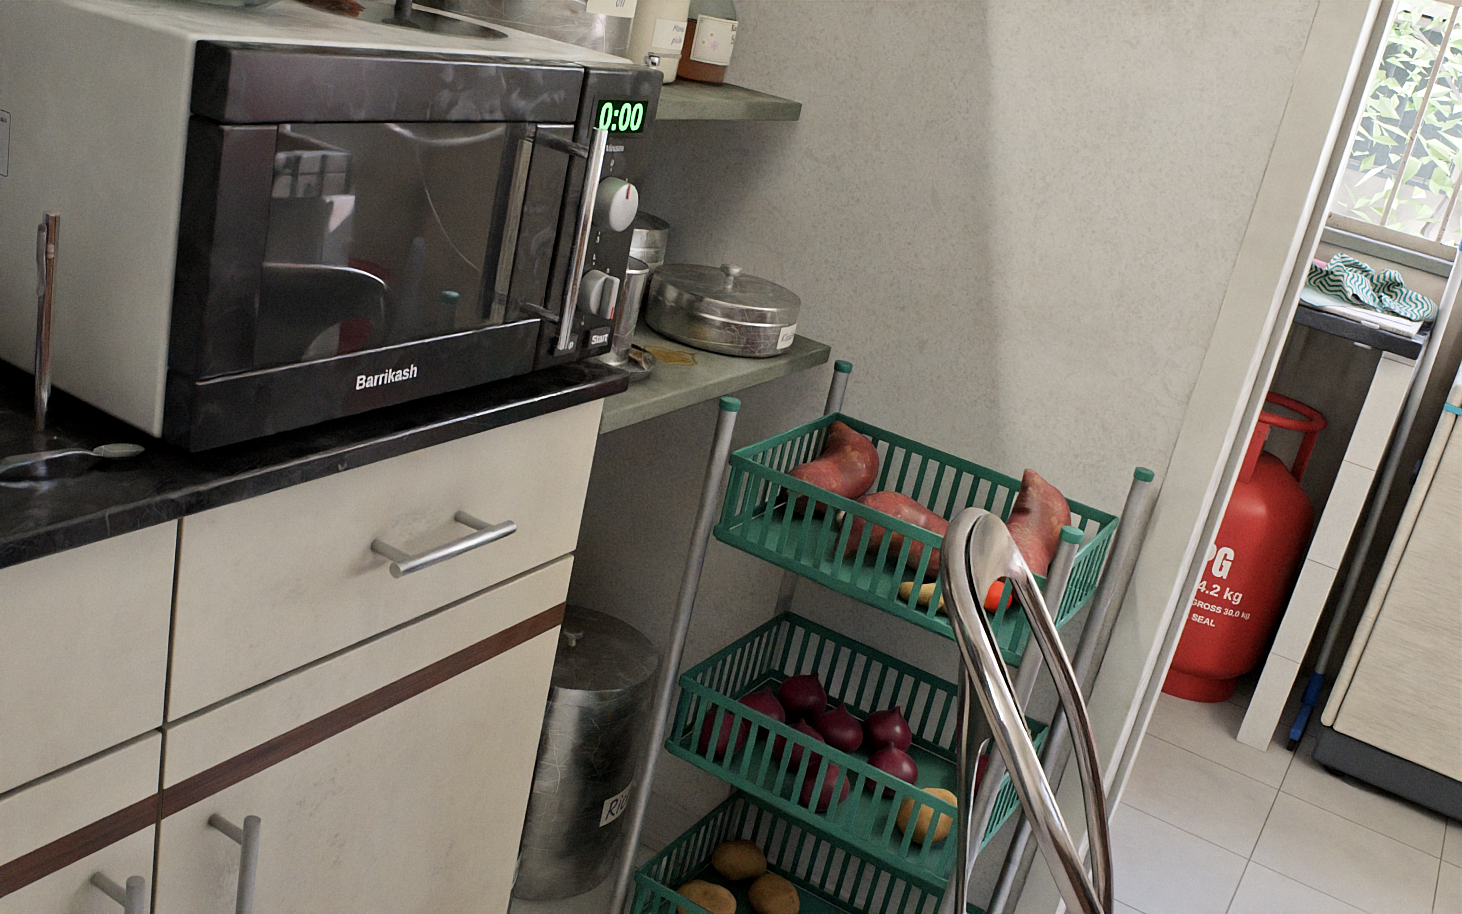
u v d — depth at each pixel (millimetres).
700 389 1481
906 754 1639
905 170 1675
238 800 1033
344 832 1166
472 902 1403
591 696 1796
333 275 932
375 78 889
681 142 1818
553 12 1332
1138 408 1594
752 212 1788
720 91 1621
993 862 1802
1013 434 1674
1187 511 1575
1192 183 1514
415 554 1056
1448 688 2550
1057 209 1594
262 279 879
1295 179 1448
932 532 1414
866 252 1721
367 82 884
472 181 1019
